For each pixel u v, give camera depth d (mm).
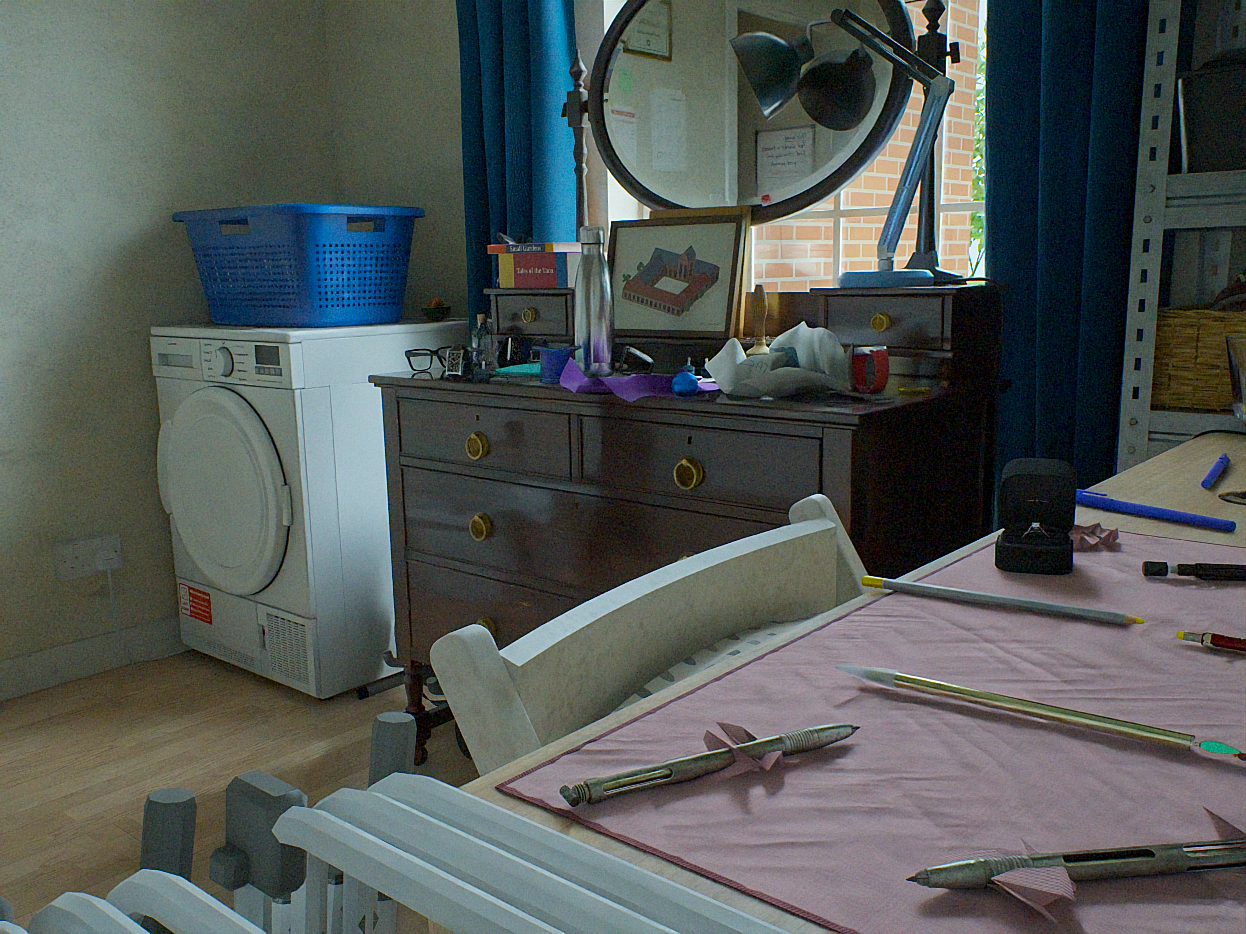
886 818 446
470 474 1969
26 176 2551
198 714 2512
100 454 2741
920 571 798
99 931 313
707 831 438
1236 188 1378
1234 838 414
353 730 2405
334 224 2479
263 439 2460
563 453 1811
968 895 391
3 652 2622
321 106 3104
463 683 607
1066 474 797
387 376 2059
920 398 1577
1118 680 585
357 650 2593
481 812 379
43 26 2547
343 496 2516
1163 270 1693
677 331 2059
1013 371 1853
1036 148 1824
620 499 1749
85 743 2373
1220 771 482
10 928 309
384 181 3026
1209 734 519
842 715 546
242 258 2583
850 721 539
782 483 1544
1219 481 1090
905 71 1692
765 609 869
